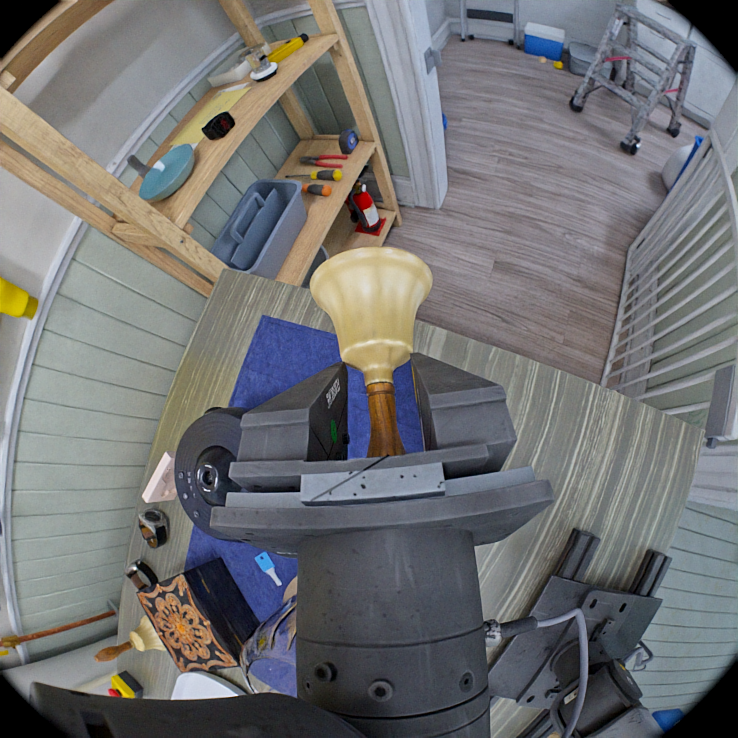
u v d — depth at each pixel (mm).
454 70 1548
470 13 1347
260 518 81
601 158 1163
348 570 75
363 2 472
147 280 734
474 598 75
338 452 136
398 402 389
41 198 378
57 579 565
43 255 437
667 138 1061
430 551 77
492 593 310
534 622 82
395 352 182
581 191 1161
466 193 1305
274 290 479
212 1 416
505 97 1392
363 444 389
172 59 462
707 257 535
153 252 634
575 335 1060
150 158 542
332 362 423
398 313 183
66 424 601
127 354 747
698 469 425
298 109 832
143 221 377
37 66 196
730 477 312
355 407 402
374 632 62
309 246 835
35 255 418
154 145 572
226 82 540
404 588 70
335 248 1265
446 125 1143
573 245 1128
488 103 1408
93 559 717
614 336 959
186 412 476
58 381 559
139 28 330
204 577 347
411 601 67
